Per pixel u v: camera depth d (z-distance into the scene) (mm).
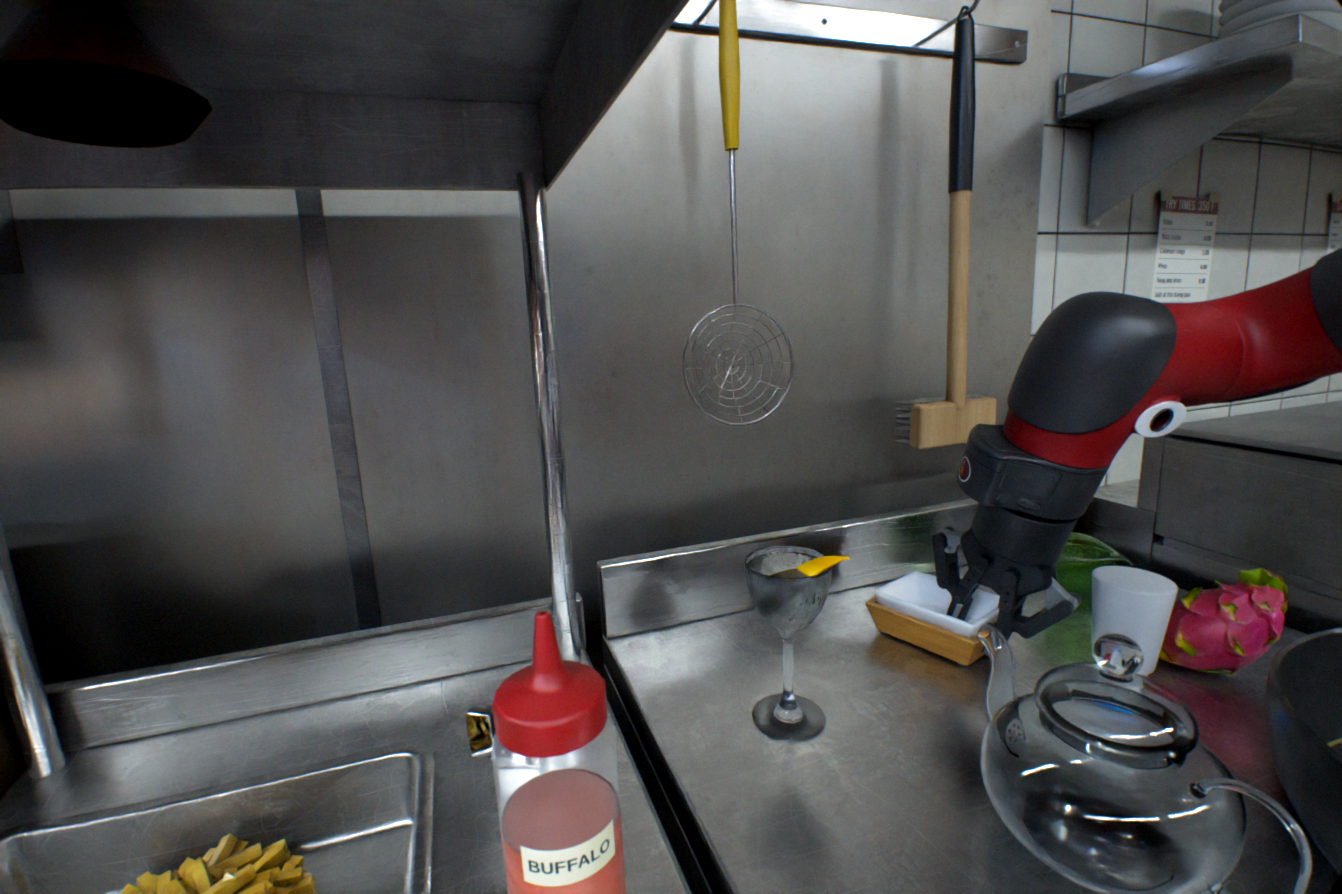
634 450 796
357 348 676
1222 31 882
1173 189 1017
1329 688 492
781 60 769
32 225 571
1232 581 743
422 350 697
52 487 610
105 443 618
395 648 609
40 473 605
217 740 546
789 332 836
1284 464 684
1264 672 587
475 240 695
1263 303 467
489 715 450
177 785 492
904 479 938
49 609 626
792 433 864
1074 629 683
